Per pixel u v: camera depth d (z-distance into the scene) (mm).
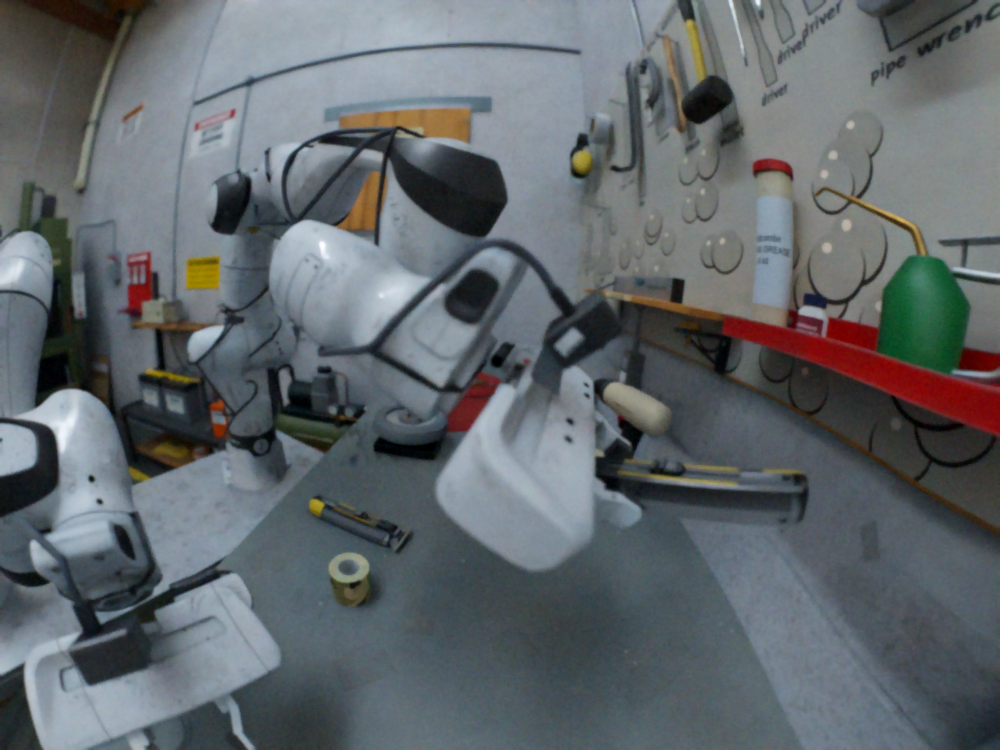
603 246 1067
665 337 623
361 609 340
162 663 112
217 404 1582
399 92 1406
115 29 1255
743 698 138
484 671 265
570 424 197
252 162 1619
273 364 707
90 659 58
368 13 1284
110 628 82
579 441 185
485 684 249
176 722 130
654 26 469
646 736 149
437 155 213
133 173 1779
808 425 238
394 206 244
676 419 580
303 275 211
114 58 1446
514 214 1477
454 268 178
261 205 448
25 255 175
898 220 72
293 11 1316
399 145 235
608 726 175
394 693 235
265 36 1387
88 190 1917
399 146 234
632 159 711
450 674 261
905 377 70
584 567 414
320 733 176
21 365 175
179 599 161
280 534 448
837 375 186
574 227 1441
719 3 205
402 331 195
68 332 1728
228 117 1565
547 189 1420
